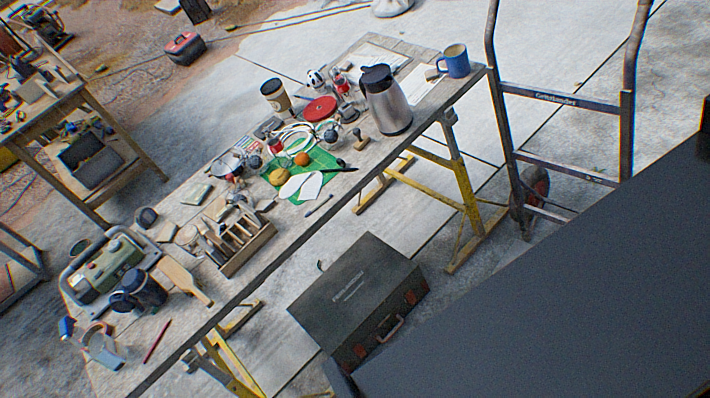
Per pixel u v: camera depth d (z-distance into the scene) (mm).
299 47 4124
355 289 2063
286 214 1627
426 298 2149
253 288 1508
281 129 1965
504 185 2397
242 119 3700
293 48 4152
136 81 4931
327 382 2061
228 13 5220
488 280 959
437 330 930
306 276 2478
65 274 1593
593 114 2485
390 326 2085
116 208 3531
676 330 783
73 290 1629
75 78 3015
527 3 3333
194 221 1782
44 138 4381
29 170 4478
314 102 1969
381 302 1976
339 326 1974
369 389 903
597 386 772
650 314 812
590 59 2754
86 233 3461
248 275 1510
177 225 1777
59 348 2793
